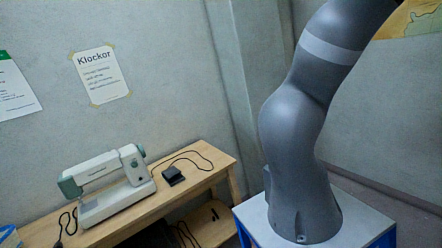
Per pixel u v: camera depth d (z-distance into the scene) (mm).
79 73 1285
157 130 1589
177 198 1236
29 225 1289
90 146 1394
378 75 1614
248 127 1729
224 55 1621
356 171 2078
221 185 1987
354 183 2111
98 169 1131
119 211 1213
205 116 1762
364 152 1938
